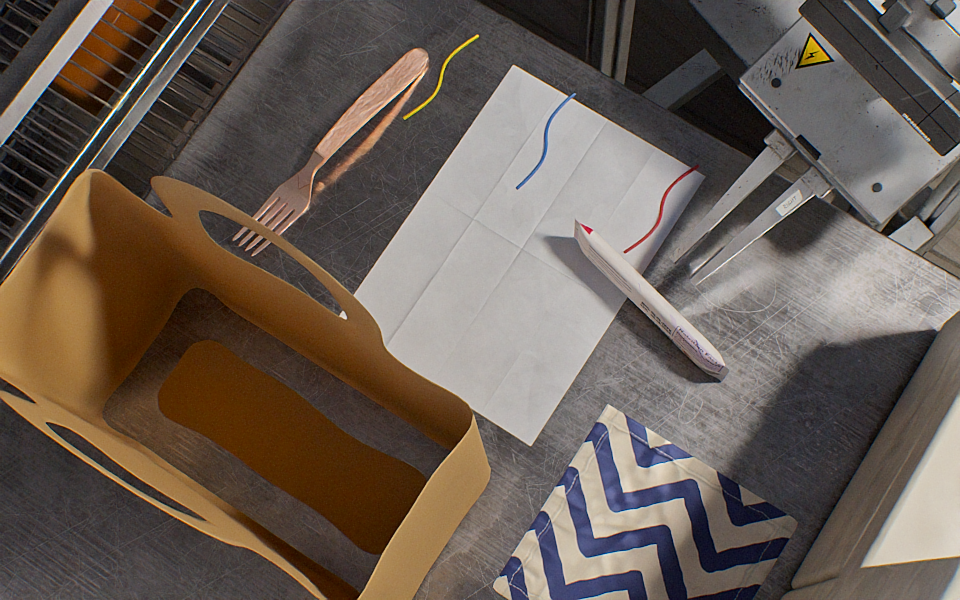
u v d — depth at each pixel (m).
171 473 0.985
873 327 0.994
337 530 0.976
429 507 0.802
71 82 1.095
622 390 0.991
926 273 1.002
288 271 1.026
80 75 1.186
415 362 1.004
